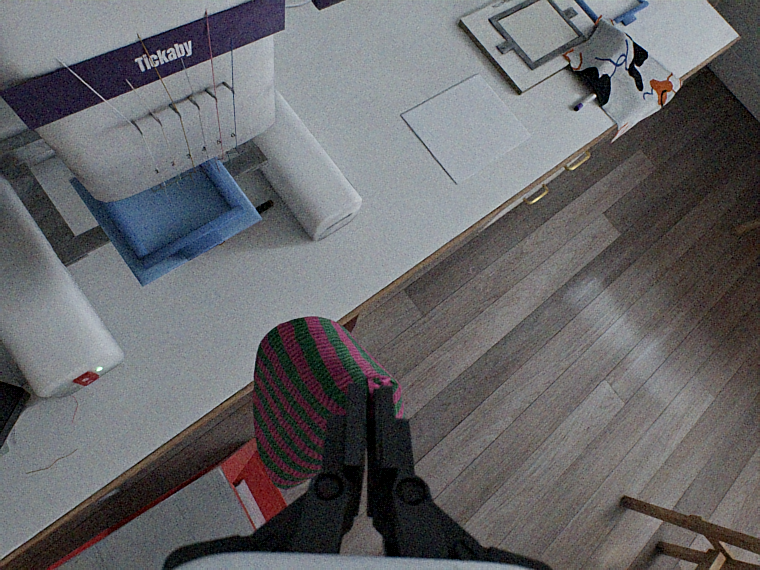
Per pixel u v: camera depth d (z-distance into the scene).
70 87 0.272
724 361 1.743
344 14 0.819
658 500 1.509
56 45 0.247
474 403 1.466
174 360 0.582
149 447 0.546
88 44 0.258
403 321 1.494
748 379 1.744
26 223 0.533
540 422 1.497
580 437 1.513
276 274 0.646
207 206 0.491
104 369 0.539
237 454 0.755
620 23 0.990
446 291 1.563
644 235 1.842
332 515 0.120
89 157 0.334
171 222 0.479
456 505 1.357
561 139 0.848
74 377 0.498
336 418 0.158
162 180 0.403
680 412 1.630
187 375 0.580
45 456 0.520
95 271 0.592
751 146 2.159
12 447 0.515
